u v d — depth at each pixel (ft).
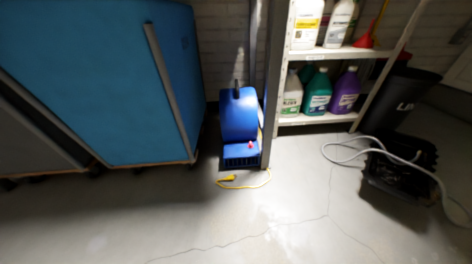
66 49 1.232
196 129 2.601
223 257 1.724
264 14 3.058
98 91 1.495
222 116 2.466
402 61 3.739
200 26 3.066
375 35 3.289
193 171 2.676
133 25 1.160
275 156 2.954
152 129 1.874
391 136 2.888
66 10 1.060
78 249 1.787
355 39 3.544
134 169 2.489
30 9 1.038
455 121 3.901
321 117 3.236
